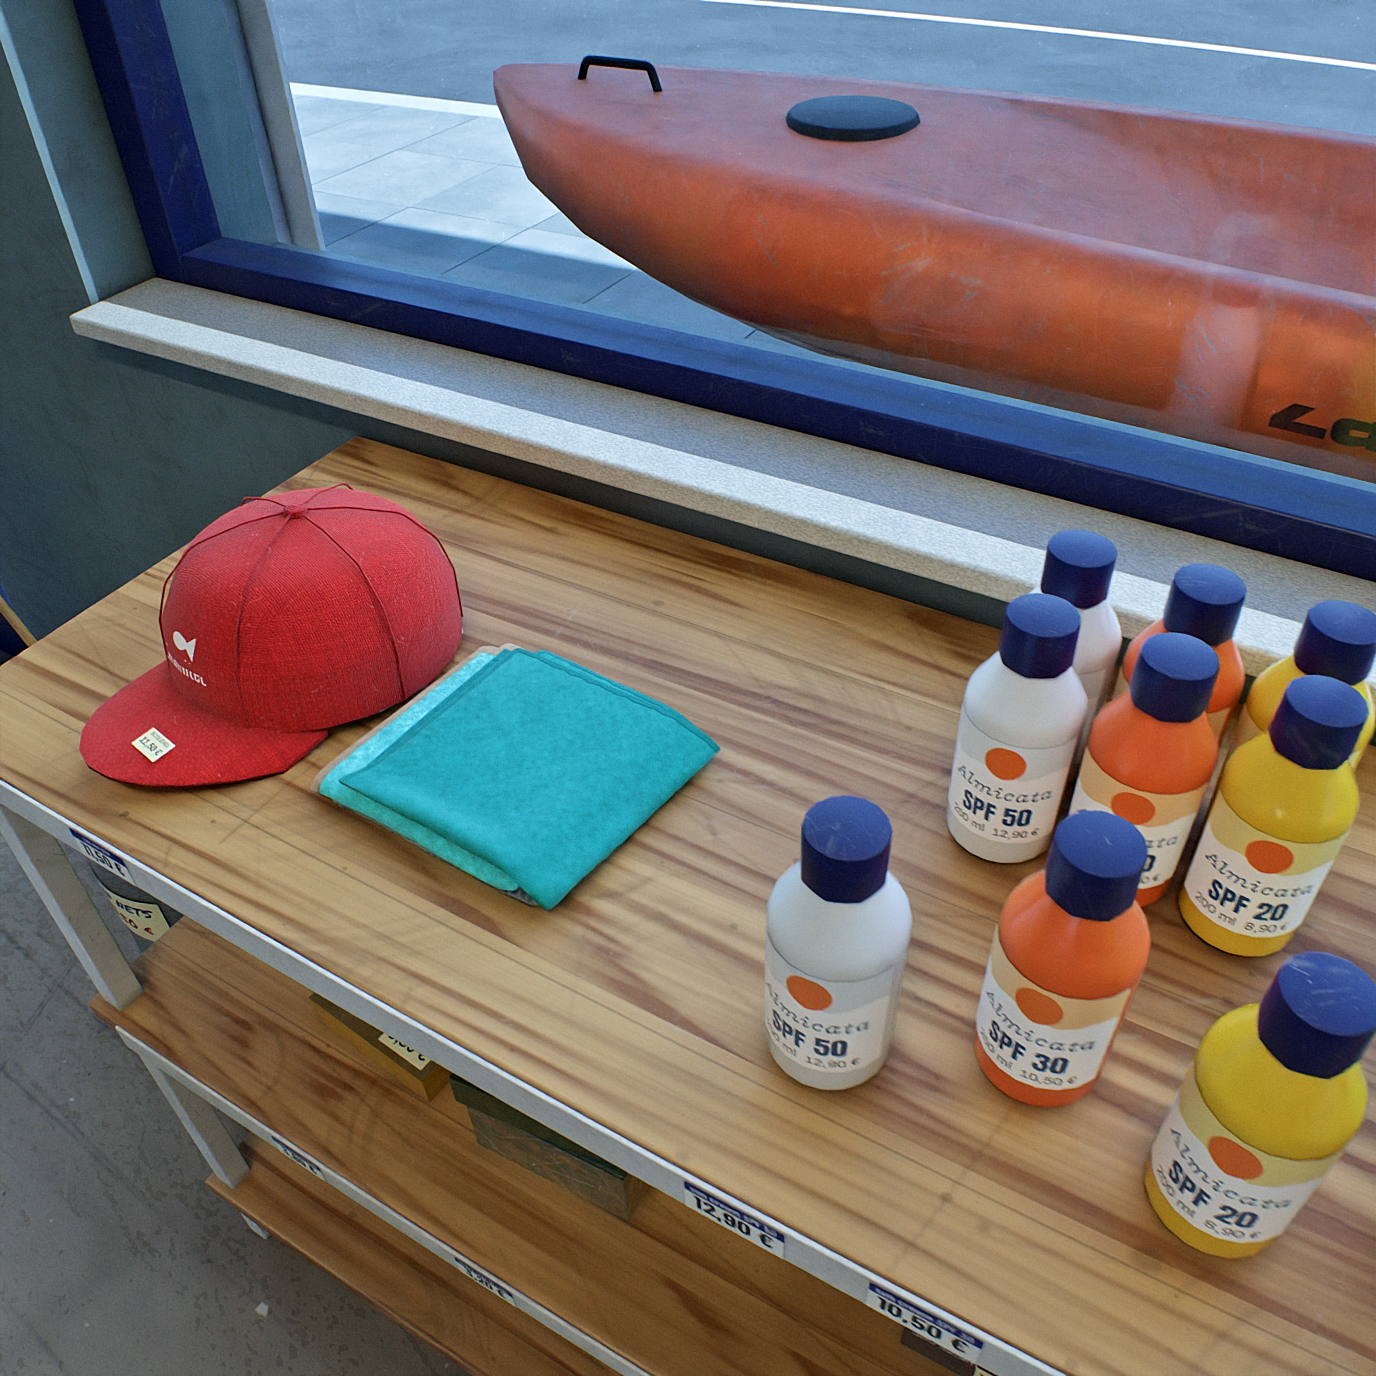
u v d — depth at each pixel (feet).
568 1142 2.562
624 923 2.018
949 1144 1.691
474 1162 2.789
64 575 5.050
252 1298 3.927
